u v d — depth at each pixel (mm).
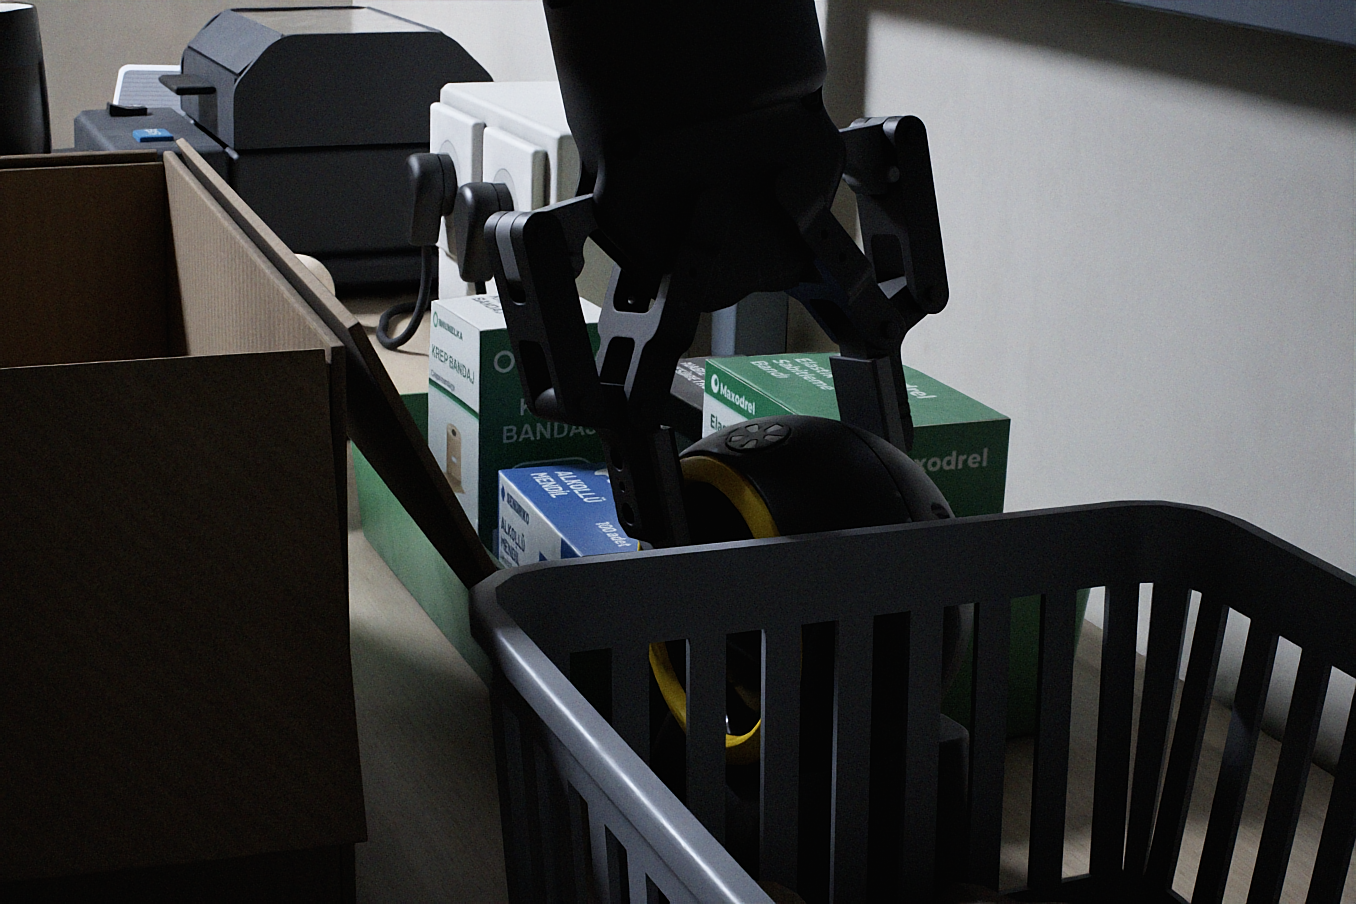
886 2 994
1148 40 804
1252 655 563
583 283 1111
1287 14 660
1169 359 812
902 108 989
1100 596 870
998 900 549
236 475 502
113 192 794
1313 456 736
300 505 507
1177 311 804
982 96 922
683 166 589
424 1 1699
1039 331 897
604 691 674
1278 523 757
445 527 584
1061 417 887
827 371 799
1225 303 776
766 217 605
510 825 510
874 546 554
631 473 596
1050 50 869
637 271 599
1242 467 775
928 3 958
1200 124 779
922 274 634
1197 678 585
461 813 680
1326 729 740
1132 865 606
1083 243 860
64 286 797
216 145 1313
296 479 507
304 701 505
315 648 507
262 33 1346
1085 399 869
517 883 514
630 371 590
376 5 1836
